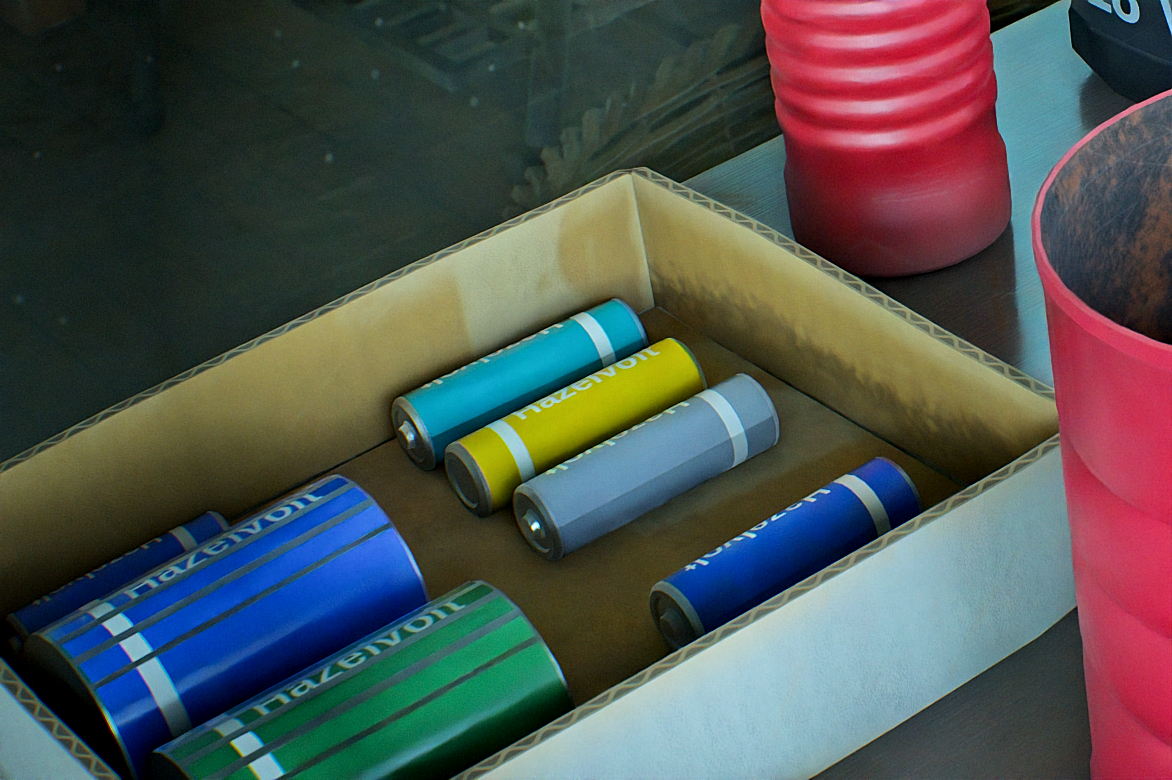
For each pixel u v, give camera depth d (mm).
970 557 487
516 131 2273
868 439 556
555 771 443
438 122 2299
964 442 536
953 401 532
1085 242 447
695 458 541
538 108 1903
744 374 553
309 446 560
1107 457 414
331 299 2083
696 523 538
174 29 2497
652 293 603
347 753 444
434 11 2084
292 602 481
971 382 524
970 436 534
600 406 552
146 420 534
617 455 535
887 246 606
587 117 1620
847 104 593
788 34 591
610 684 500
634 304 602
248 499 555
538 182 1566
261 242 2163
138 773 465
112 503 535
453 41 2043
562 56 1897
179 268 2142
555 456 547
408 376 571
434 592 528
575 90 2322
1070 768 477
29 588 528
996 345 587
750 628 461
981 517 487
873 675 481
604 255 593
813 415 565
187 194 2239
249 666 475
